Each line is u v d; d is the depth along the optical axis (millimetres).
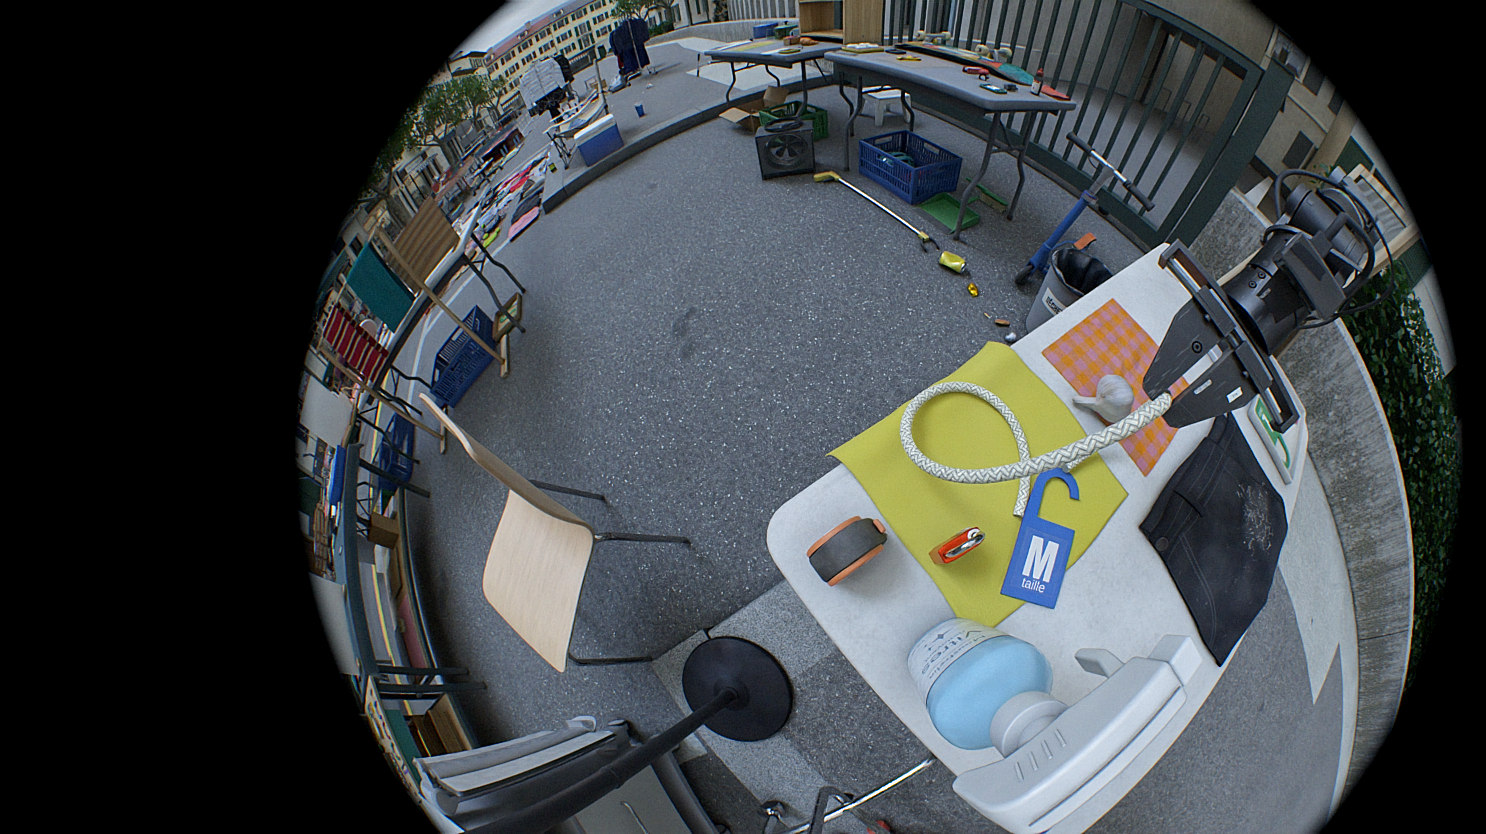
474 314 1115
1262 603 283
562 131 1604
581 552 623
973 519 359
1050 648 316
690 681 781
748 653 821
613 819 359
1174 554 336
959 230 1453
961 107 894
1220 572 316
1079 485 373
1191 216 1175
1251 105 416
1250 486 350
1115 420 376
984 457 380
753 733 744
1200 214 1119
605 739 546
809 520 354
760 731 748
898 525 354
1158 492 373
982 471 266
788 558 341
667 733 441
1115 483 374
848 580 337
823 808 472
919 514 358
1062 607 330
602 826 314
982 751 279
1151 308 476
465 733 428
